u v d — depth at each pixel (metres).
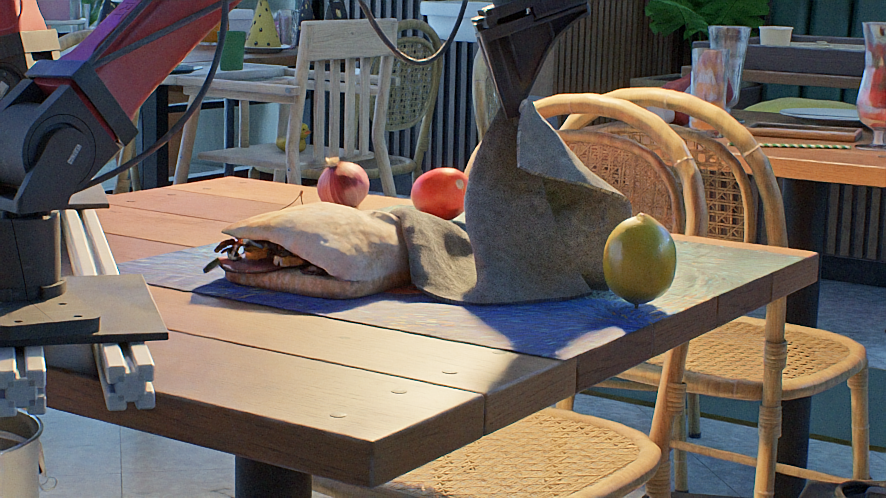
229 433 1.003
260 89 3.511
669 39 5.918
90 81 1.081
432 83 4.374
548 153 1.377
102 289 1.170
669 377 1.915
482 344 1.177
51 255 1.093
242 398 1.023
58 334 1.027
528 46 1.392
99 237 1.411
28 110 1.083
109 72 1.105
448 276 1.356
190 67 3.849
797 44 4.772
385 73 3.758
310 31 3.457
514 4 1.360
